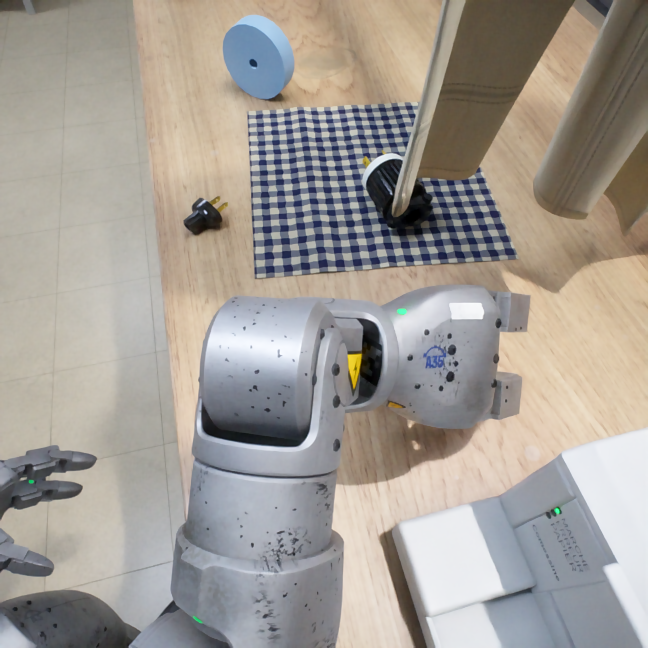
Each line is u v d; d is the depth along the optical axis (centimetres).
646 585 22.0
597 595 24.8
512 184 55.8
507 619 30.7
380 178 49.4
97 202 181.7
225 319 18.3
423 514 36.1
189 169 56.0
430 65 23.9
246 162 56.9
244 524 16.8
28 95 216.6
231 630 16.0
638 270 49.3
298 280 47.7
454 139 33.0
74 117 208.8
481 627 30.4
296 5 77.3
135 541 119.3
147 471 128.5
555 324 45.5
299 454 17.2
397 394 25.5
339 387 18.6
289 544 17.0
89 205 180.7
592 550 24.5
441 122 31.9
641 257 50.2
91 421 135.6
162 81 65.3
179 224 51.4
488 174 56.6
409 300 26.6
